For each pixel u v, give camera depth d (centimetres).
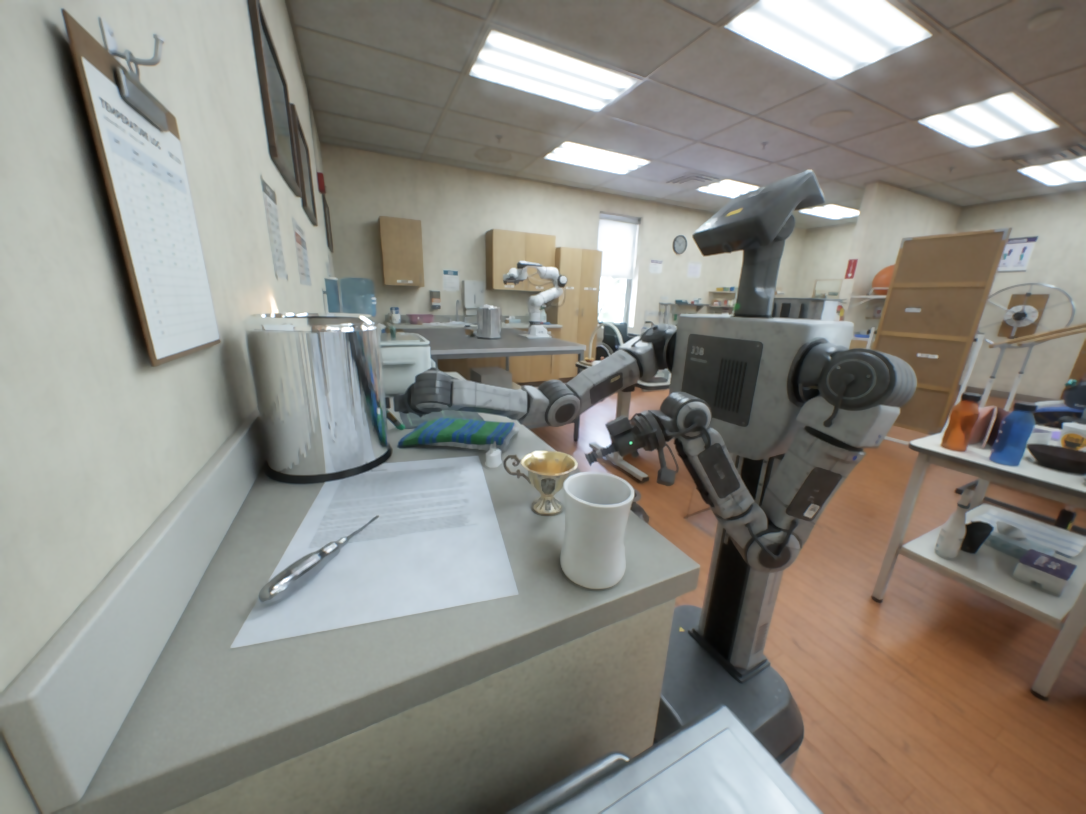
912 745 109.6
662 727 92.2
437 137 386.7
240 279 79.4
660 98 299.9
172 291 46.0
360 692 33.3
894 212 508.9
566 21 220.1
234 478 59.4
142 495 39.1
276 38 163.4
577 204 552.6
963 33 220.1
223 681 33.9
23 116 29.0
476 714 39.7
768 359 67.4
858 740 110.4
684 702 94.4
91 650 27.8
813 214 655.0
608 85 283.4
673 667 103.4
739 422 72.8
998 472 125.6
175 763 27.9
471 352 274.0
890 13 206.3
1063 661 119.0
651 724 55.9
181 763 28.0
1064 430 135.8
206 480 49.7
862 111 310.3
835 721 115.3
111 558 33.8
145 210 41.7
